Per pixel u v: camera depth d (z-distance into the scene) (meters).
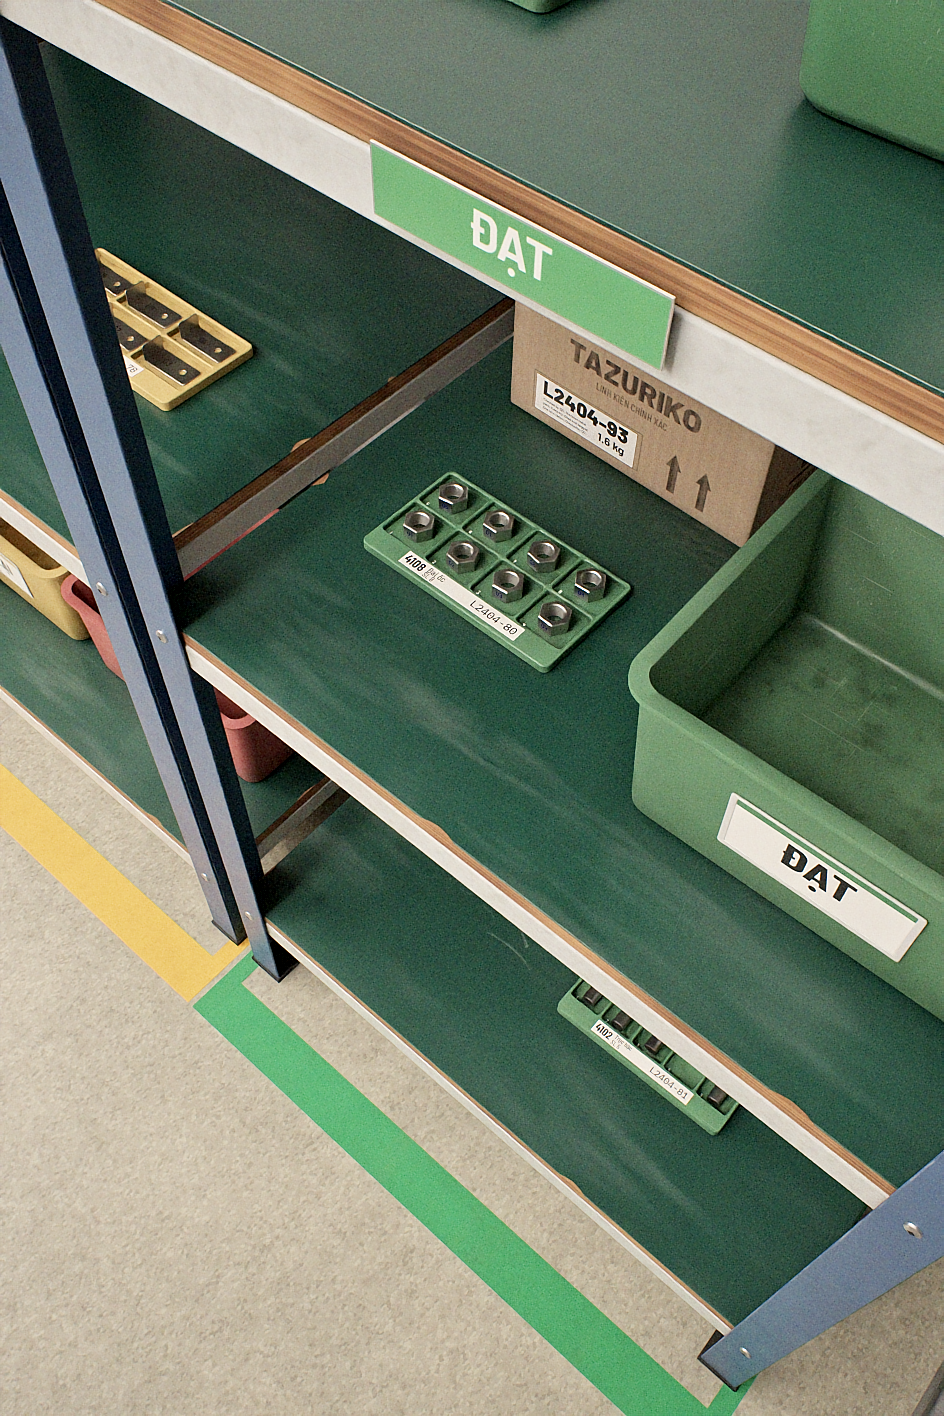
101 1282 1.059
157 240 0.996
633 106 0.362
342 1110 1.145
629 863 0.680
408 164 0.357
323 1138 1.131
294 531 0.817
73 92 1.120
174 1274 1.063
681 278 0.324
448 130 0.353
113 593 0.797
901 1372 1.030
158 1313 1.046
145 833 1.309
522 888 0.670
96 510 0.735
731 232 0.327
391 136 0.364
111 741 1.208
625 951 0.650
